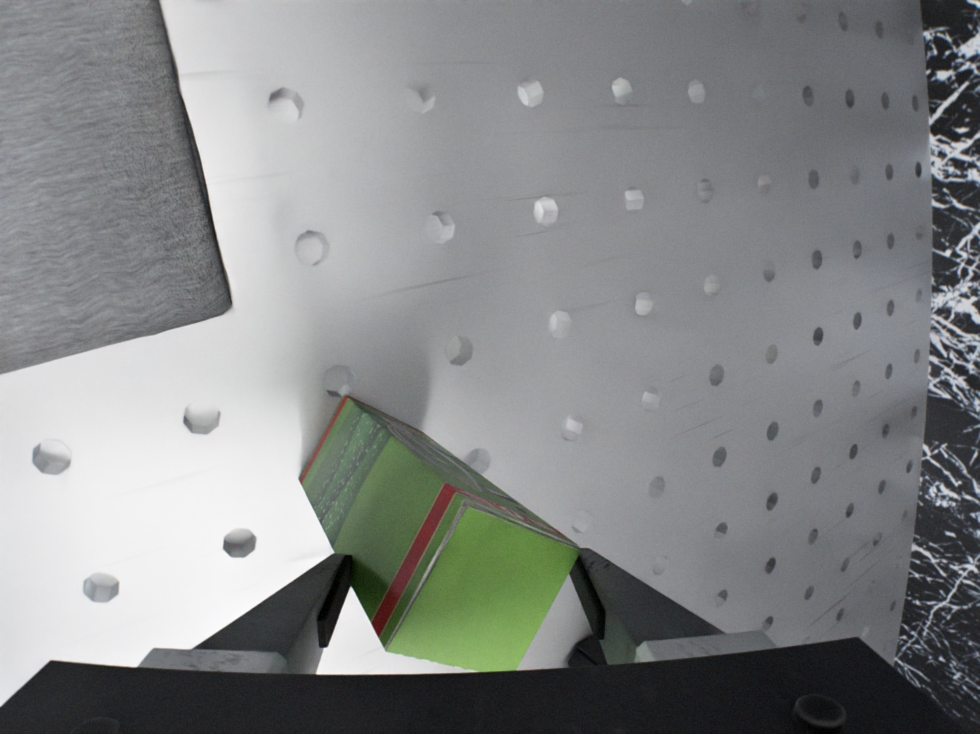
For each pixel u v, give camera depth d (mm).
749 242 309
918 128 389
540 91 235
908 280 407
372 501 152
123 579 184
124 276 161
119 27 150
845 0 327
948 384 434
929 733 56
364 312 213
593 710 66
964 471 434
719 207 294
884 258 384
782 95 307
